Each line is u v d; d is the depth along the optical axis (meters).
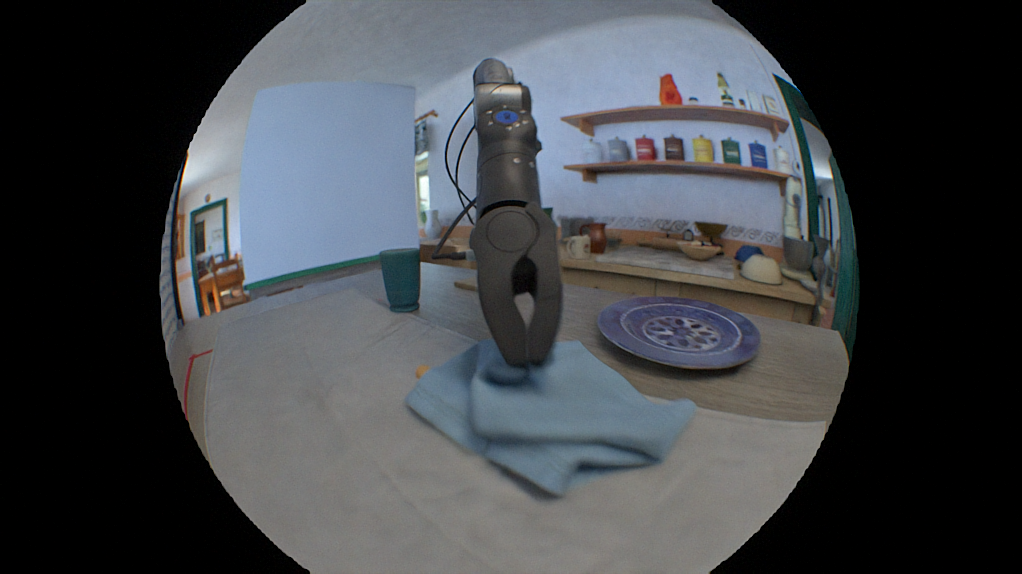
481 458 0.193
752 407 0.191
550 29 1.433
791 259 0.731
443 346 0.385
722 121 1.066
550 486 0.147
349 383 0.287
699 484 0.133
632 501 0.138
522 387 0.235
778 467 0.100
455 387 0.259
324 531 0.098
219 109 0.828
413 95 1.451
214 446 0.106
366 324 0.467
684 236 1.289
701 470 0.145
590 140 1.546
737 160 0.991
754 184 1.061
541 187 1.998
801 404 0.152
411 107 1.466
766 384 0.215
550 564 0.099
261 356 0.322
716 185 1.228
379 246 1.510
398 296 0.511
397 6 0.942
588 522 0.128
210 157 1.648
